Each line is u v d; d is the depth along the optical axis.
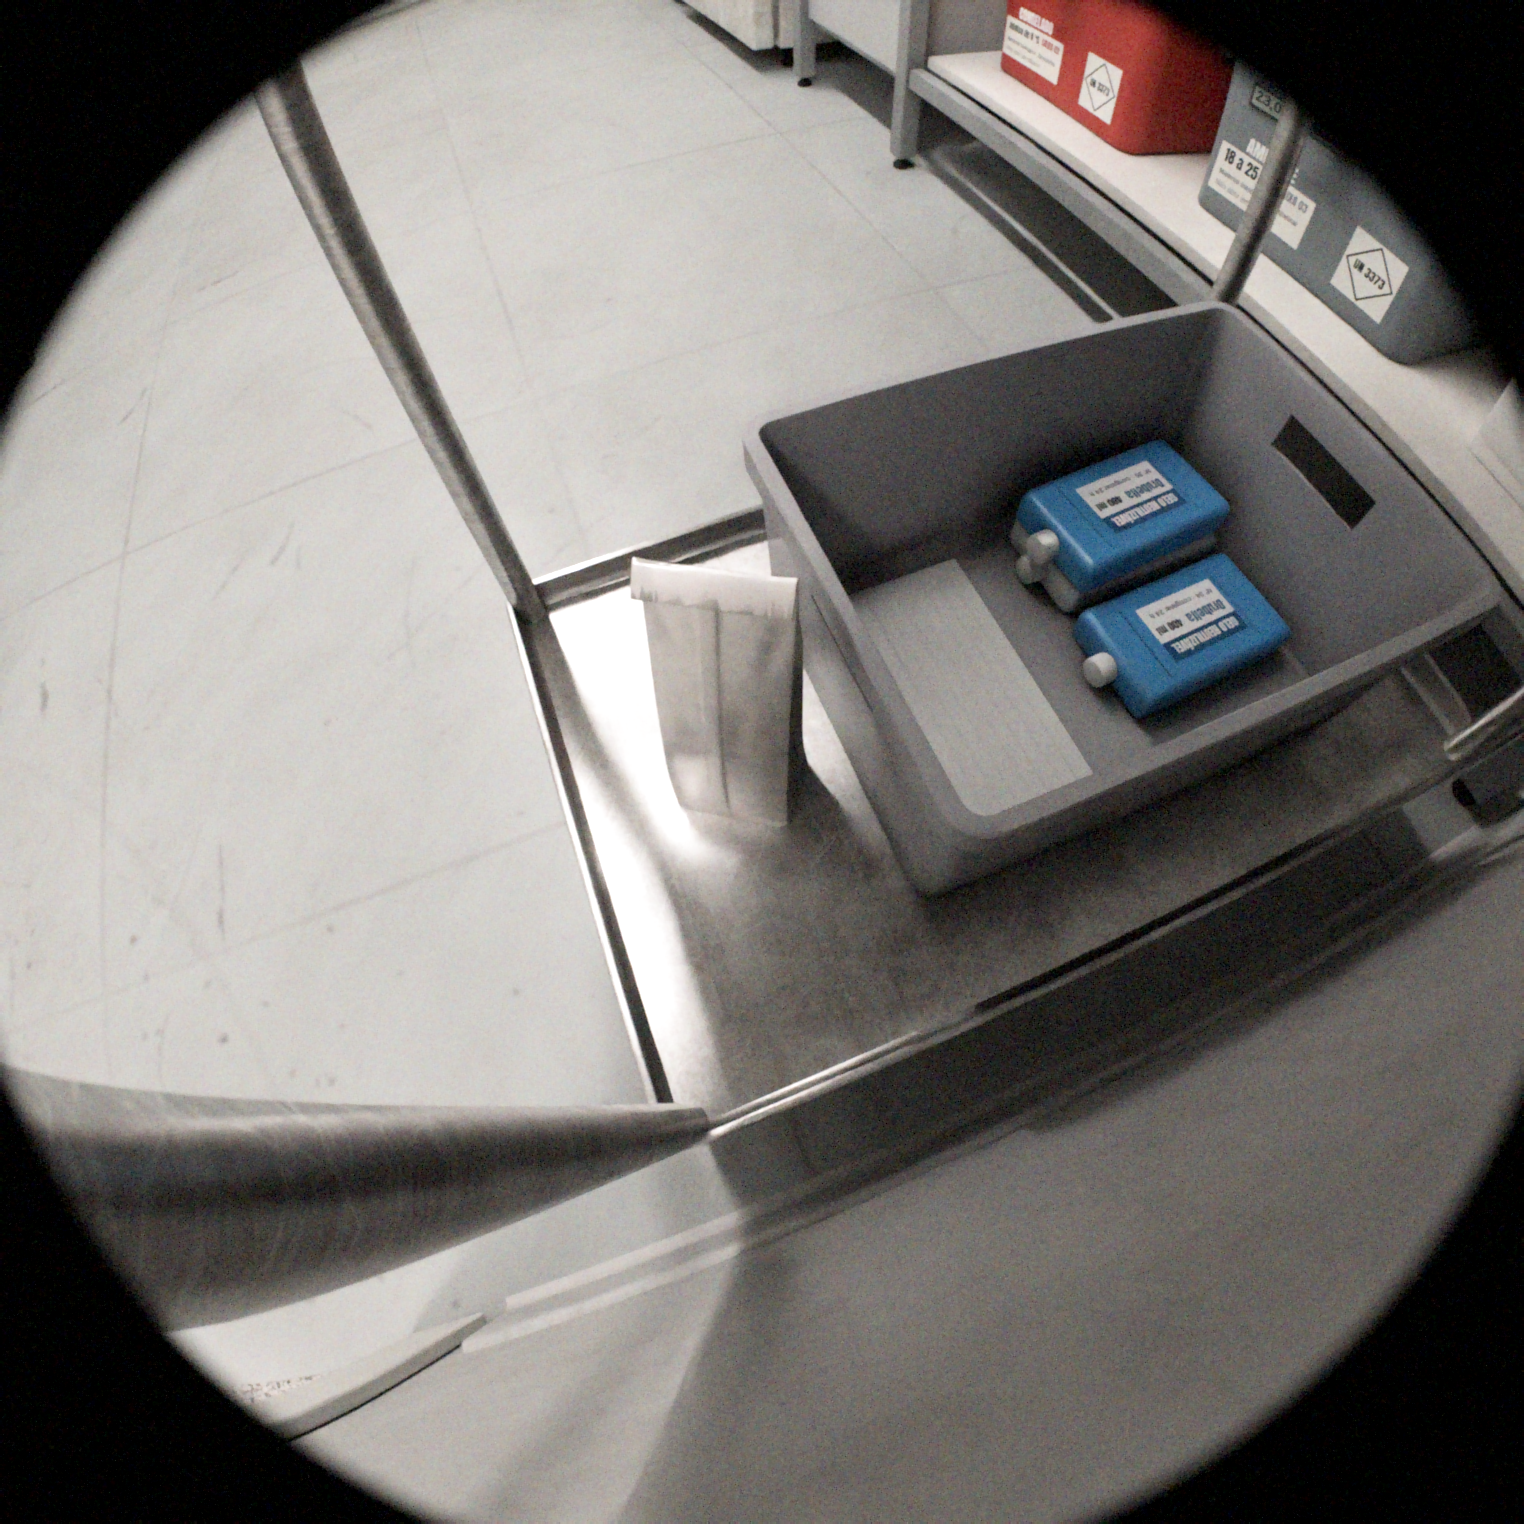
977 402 0.491
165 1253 0.050
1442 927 0.374
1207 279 1.027
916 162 1.198
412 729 0.728
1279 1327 0.112
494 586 0.804
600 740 0.544
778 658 0.366
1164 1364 0.121
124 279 1.238
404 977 0.620
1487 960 0.256
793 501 0.413
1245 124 0.670
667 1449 0.176
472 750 0.715
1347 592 0.481
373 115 1.467
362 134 1.417
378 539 0.845
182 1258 0.052
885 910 0.480
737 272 1.051
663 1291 0.415
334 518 0.865
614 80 1.435
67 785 0.718
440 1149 0.106
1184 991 0.590
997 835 0.324
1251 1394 0.095
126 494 0.919
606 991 0.610
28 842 0.689
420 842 0.675
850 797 0.516
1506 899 0.332
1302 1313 0.111
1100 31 0.769
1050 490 0.546
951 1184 0.390
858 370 0.939
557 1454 0.195
